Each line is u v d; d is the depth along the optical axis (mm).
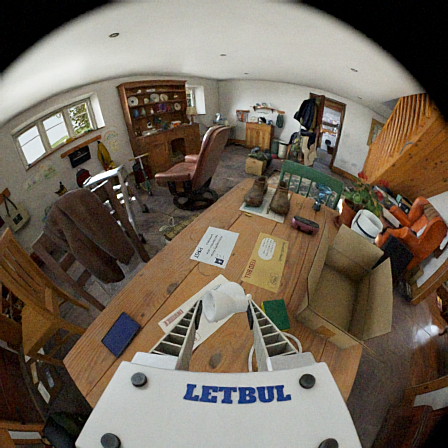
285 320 350
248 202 632
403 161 613
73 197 402
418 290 766
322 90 1519
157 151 2469
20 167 918
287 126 2915
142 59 776
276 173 2597
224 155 3372
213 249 524
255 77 1965
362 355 789
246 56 900
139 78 1424
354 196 381
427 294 619
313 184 2372
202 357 338
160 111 2168
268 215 613
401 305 912
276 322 350
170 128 2392
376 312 233
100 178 1173
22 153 918
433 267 541
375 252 297
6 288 1033
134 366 53
